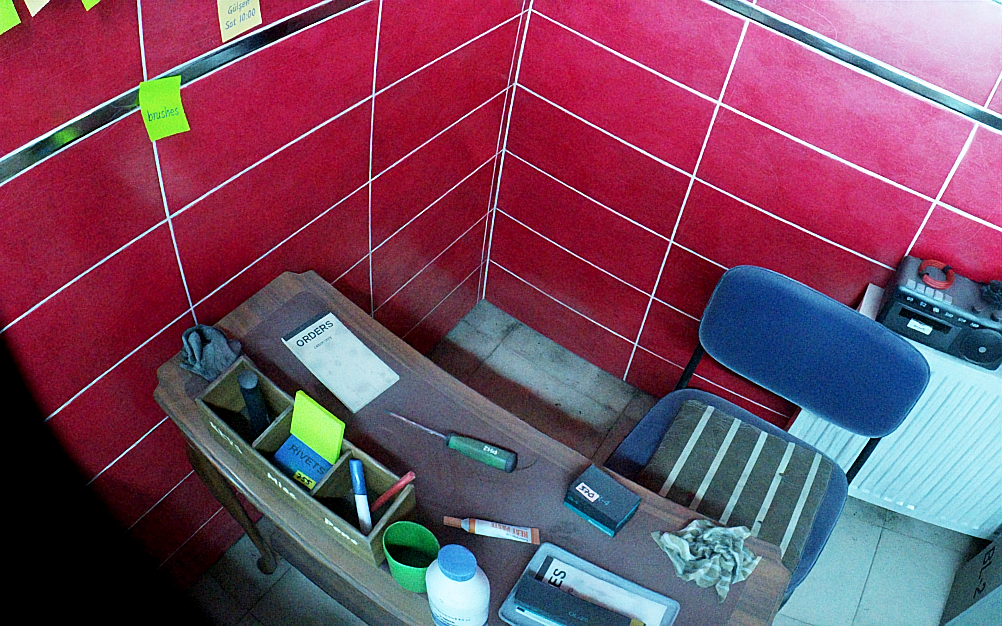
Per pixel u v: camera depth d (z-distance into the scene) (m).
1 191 0.471
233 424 0.722
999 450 1.562
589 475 0.884
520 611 0.679
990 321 1.472
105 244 0.669
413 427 0.886
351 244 1.326
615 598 0.747
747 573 0.848
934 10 1.473
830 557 1.651
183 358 0.759
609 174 1.812
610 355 2.012
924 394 1.574
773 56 1.597
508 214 1.962
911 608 1.529
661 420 1.427
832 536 1.720
